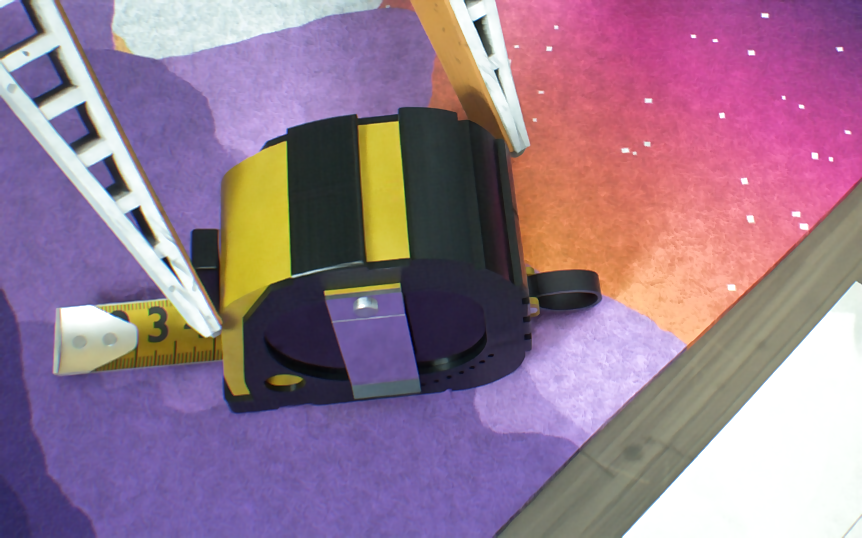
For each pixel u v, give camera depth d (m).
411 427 0.347
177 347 0.347
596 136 0.398
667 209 0.385
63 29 0.280
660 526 0.338
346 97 0.403
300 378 0.340
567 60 0.412
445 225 0.303
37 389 0.349
